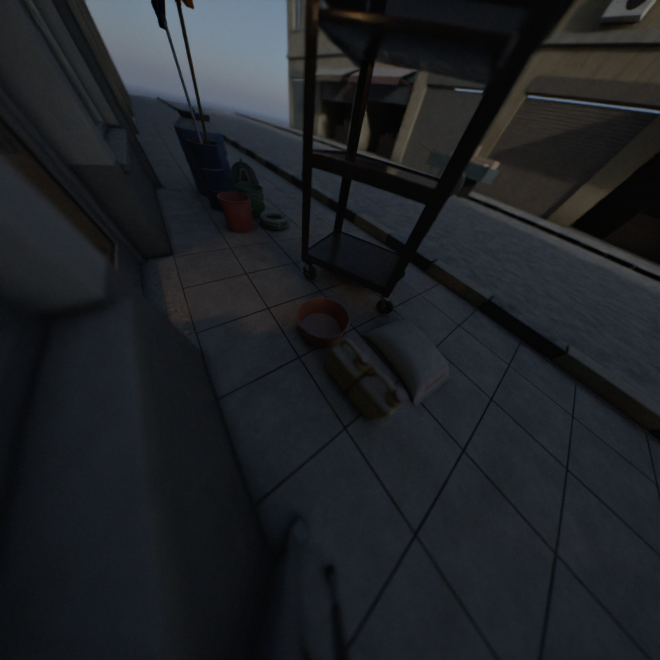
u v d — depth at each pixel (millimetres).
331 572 418
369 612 407
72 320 289
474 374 943
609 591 491
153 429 238
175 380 422
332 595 360
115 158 803
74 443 197
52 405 214
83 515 165
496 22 434
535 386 972
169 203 1593
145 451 208
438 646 389
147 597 144
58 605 133
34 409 208
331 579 400
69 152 652
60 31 999
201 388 558
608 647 422
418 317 1165
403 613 412
